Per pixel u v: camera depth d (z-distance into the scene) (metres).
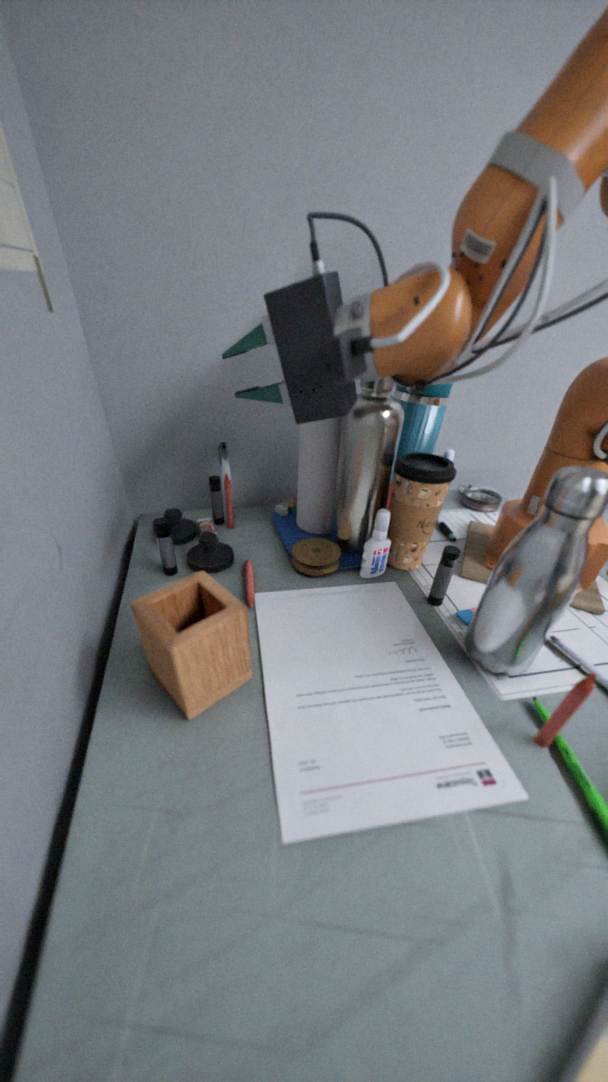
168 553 0.521
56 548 0.366
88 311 0.526
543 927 0.247
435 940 0.240
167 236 0.499
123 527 0.643
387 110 0.478
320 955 0.233
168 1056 0.201
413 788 0.313
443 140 0.506
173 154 0.458
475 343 0.366
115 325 0.542
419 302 0.323
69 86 0.411
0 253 0.317
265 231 0.519
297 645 0.439
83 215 0.471
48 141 0.430
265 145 0.471
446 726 0.359
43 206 0.435
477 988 0.224
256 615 0.483
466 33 0.455
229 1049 0.203
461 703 0.381
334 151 0.488
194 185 0.477
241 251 0.526
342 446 0.513
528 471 0.872
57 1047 0.202
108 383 0.581
